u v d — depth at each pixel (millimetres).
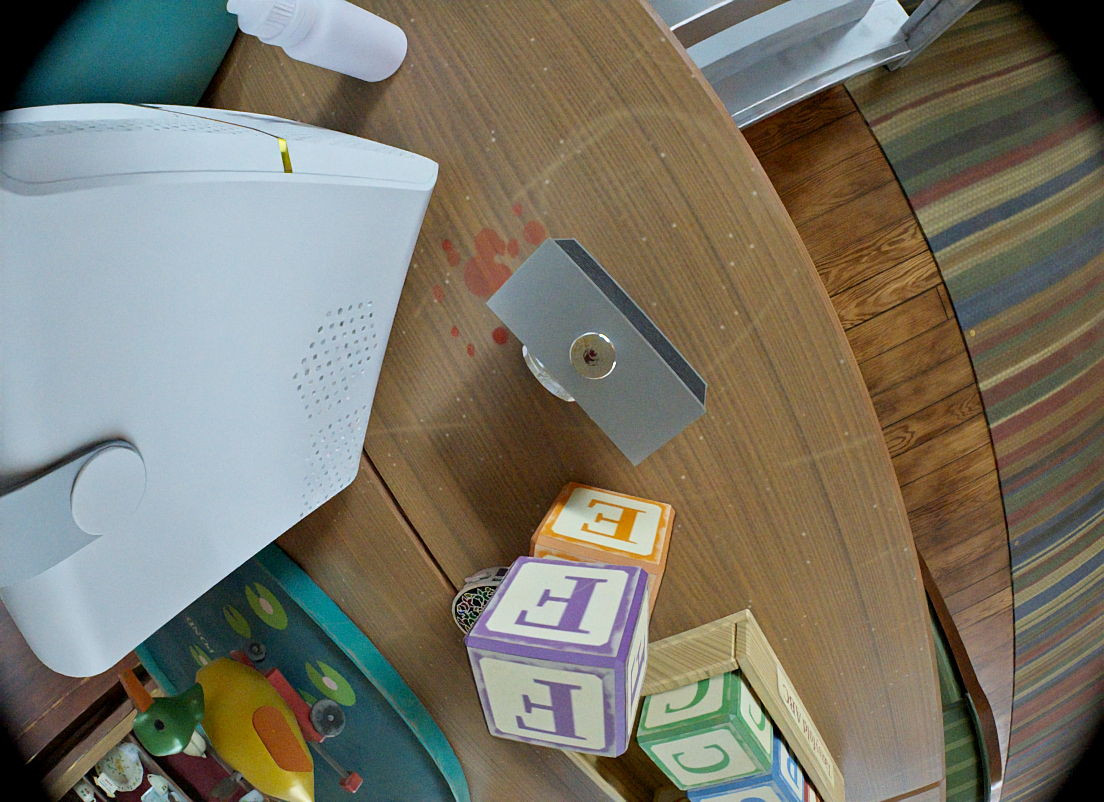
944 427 800
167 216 69
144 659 427
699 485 181
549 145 157
